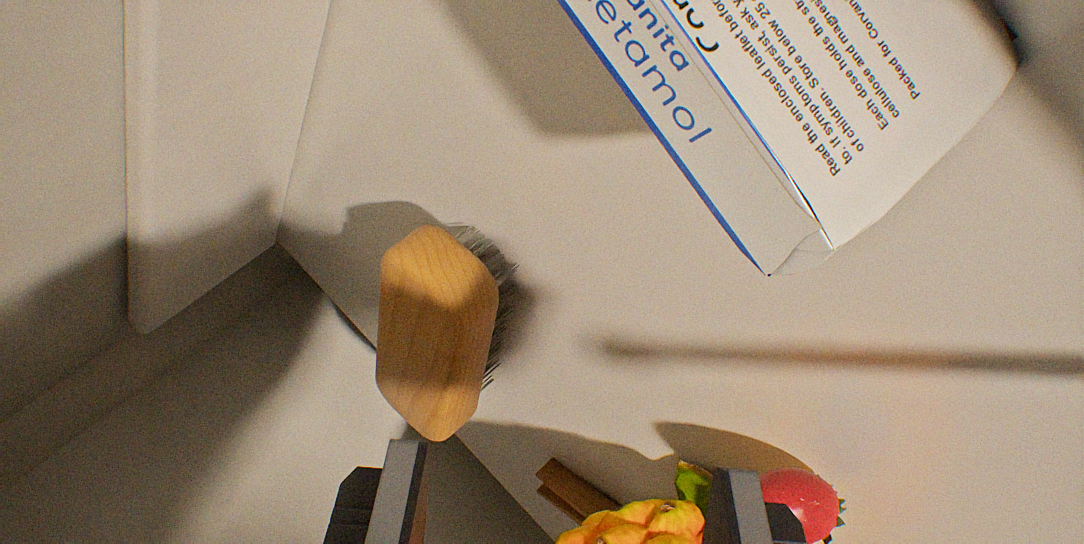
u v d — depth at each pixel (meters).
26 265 0.381
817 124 0.189
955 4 0.209
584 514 0.433
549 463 0.446
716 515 0.207
